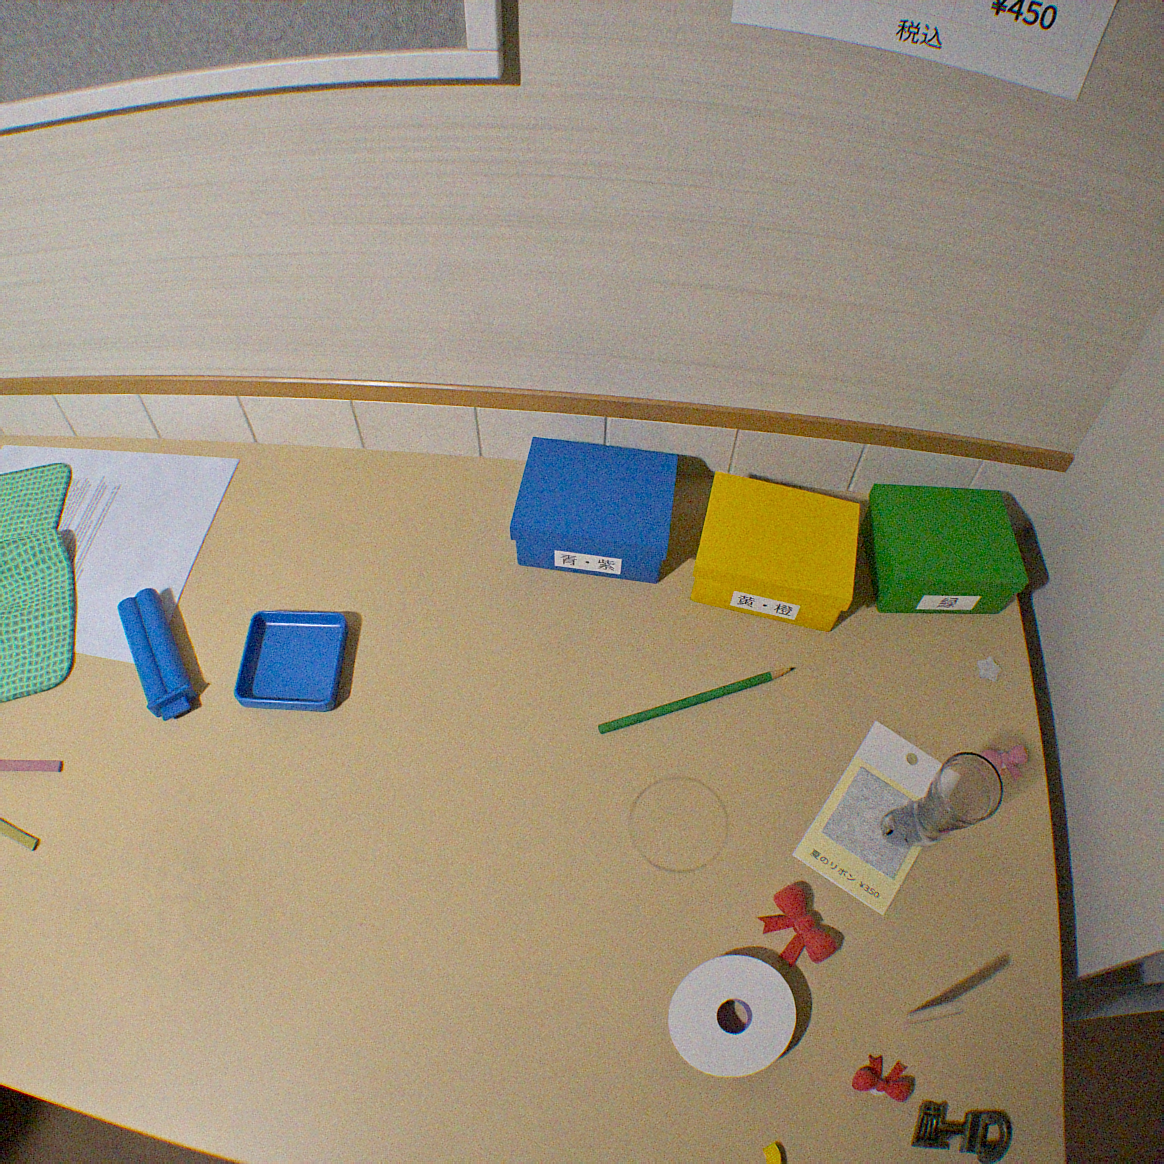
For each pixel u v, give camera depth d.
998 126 0.396
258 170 0.479
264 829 0.522
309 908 0.494
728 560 0.581
